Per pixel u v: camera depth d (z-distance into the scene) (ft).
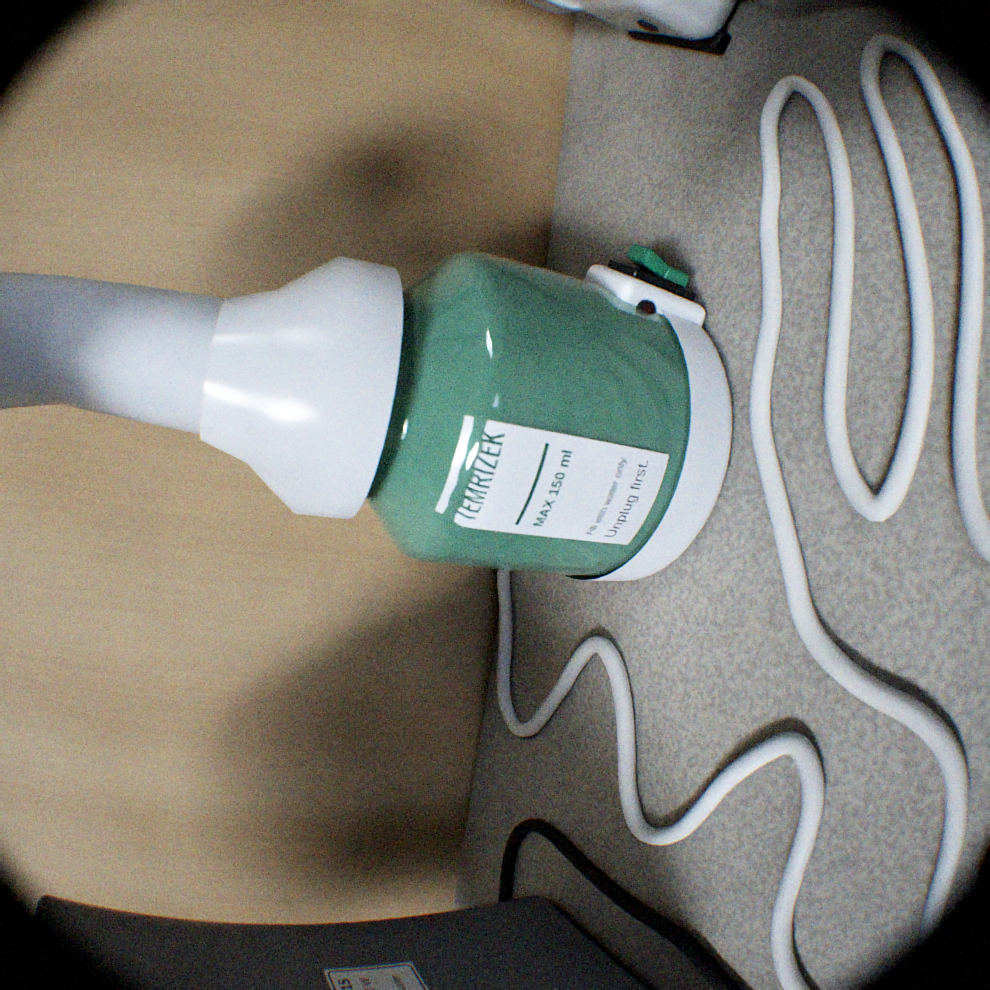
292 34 0.762
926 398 0.356
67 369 0.420
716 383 0.559
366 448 0.467
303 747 0.901
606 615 0.740
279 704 0.880
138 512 0.765
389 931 0.570
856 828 0.353
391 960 0.508
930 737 0.303
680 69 0.663
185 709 0.809
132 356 0.434
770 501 0.500
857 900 0.318
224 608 0.834
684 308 0.595
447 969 0.504
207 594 0.821
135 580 0.768
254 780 0.864
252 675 0.858
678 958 0.477
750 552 0.541
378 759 0.962
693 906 0.490
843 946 0.304
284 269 0.829
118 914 0.431
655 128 0.721
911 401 0.366
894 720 0.355
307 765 0.905
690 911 0.491
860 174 0.415
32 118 0.571
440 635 0.994
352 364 0.444
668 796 0.577
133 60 0.639
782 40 0.476
